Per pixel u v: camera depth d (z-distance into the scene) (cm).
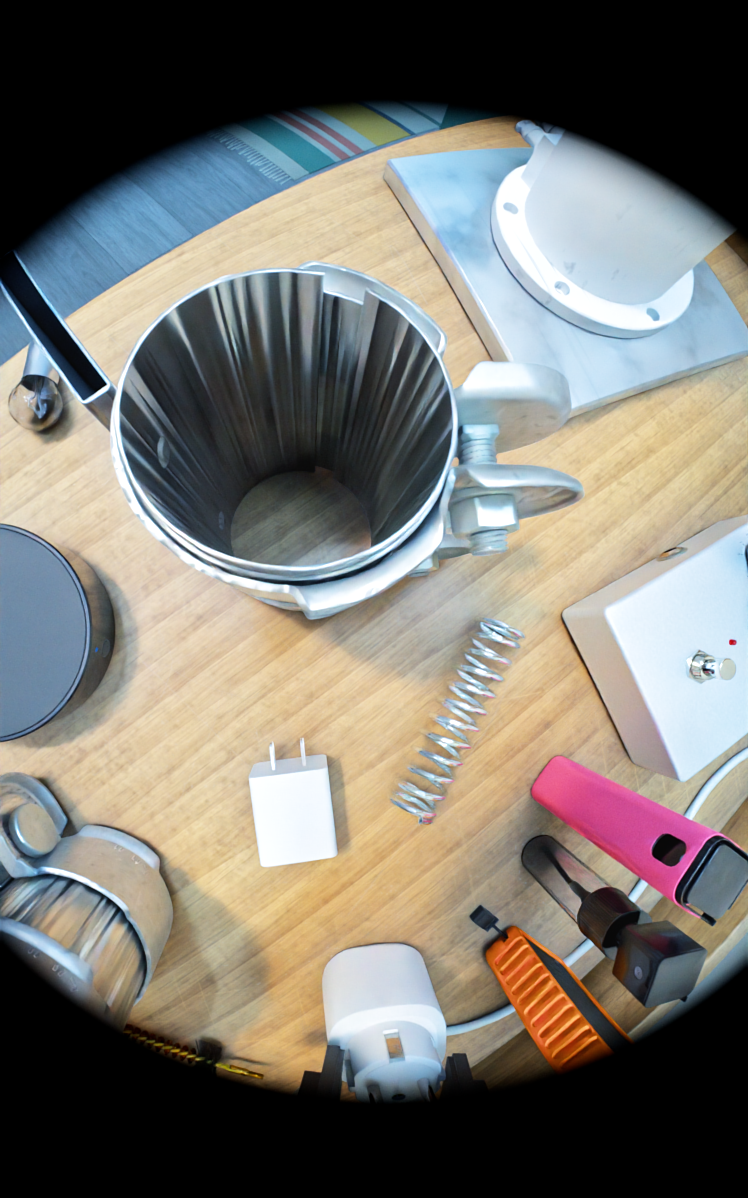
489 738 21.6
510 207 21.3
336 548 20.9
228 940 19.1
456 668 20.0
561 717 22.3
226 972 18.9
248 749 19.8
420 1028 15.6
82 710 18.7
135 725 19.1
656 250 17.6
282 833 17.8
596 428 23.6
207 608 19.9
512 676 22.0
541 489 11.5
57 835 17.4
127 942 14.0
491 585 22.1
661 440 24.3
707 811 23.5
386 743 20.8
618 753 22.7
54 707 16.1
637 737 20.7
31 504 18.8
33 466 18.9
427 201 21.3
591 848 22.2
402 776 20.8
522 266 20.9
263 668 20.1
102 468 19.4
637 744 21.0
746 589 20.1
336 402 14.1
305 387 13.3
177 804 19.1
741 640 19.9
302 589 8.9
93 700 18.8
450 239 21.3
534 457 22.9
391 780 20.7
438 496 10.0
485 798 21.4
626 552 23.5
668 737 19.0
